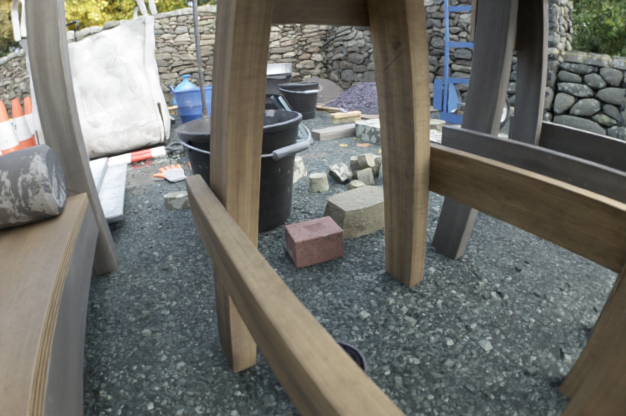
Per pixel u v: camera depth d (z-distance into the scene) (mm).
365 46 3446
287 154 646
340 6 351
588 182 345
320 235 613
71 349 250
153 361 398
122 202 816
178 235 763
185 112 2395
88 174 545
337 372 115
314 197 946
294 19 329
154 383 361
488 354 377
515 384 319
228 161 279
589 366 241
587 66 1511
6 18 13590
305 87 2131
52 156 419
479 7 473
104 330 447
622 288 198
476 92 518
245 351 381
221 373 387
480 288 514
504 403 298
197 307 517
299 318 146
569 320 396
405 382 359
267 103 2602
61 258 314
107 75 1460
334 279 581
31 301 236
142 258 664
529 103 622
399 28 339
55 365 201
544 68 562
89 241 471
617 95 1358
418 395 337
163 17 3385
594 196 243
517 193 324
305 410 141
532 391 302
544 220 298
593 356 235
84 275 387
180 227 803
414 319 460
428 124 403
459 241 589
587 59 1495
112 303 515
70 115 476
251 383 373
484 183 364
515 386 317
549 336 378
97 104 1471
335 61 4039
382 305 505
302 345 130
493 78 482
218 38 278
